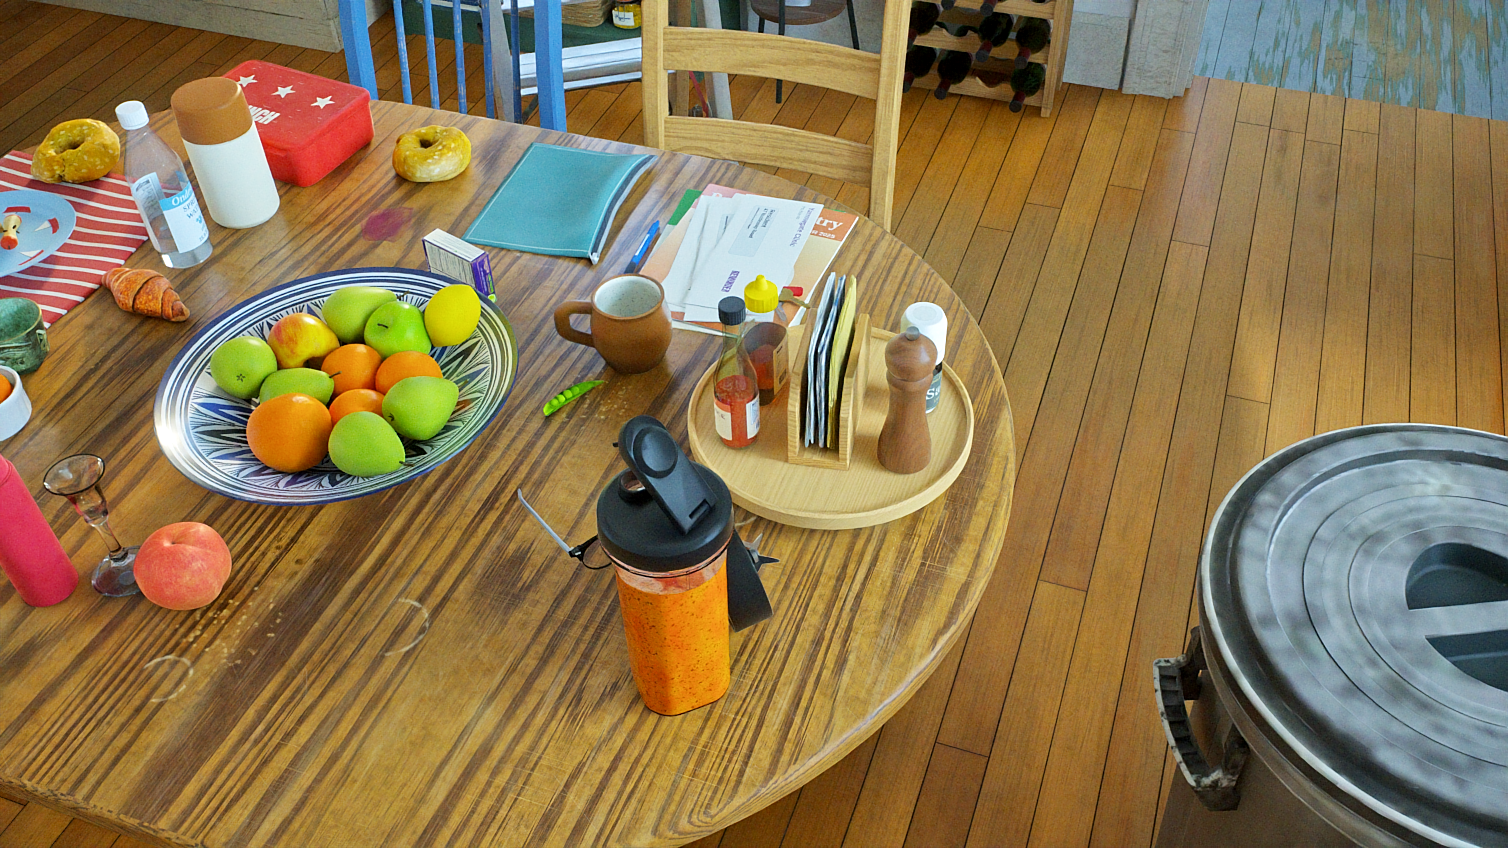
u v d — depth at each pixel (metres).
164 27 3.746
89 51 3.654
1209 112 3.320
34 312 1.541
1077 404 2.571
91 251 1.710
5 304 1.538
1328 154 3.175
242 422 1.440
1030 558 2.297
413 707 1.206
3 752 1.181
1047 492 2.407
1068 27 3.286
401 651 1.251
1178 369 2.637
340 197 1.793
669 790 1.140
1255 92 3.384
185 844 1.116
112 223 1.754
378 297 1.498
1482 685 1.213
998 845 1.914
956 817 1.947
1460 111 3.301
